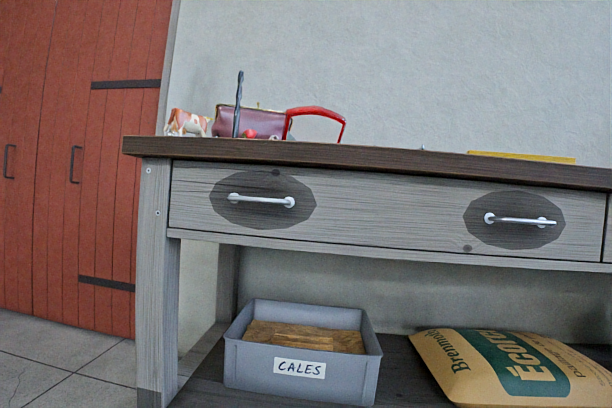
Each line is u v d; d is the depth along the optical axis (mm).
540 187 467
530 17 970
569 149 964
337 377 629
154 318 548
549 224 429
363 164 469
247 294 1112
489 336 782
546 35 965
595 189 452
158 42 1179
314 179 512
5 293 1301
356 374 624
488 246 479
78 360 1012
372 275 1058
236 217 529
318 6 1062
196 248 1132
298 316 936
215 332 952
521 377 588
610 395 541
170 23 1141
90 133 1223
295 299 1091
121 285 1212
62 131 1242
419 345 826
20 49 1270
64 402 785
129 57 1197
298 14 1072
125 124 1202
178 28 1128
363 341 844
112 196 1214
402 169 464
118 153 1209
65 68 1237
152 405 553
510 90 987
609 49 935
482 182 479
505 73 988
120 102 1203
